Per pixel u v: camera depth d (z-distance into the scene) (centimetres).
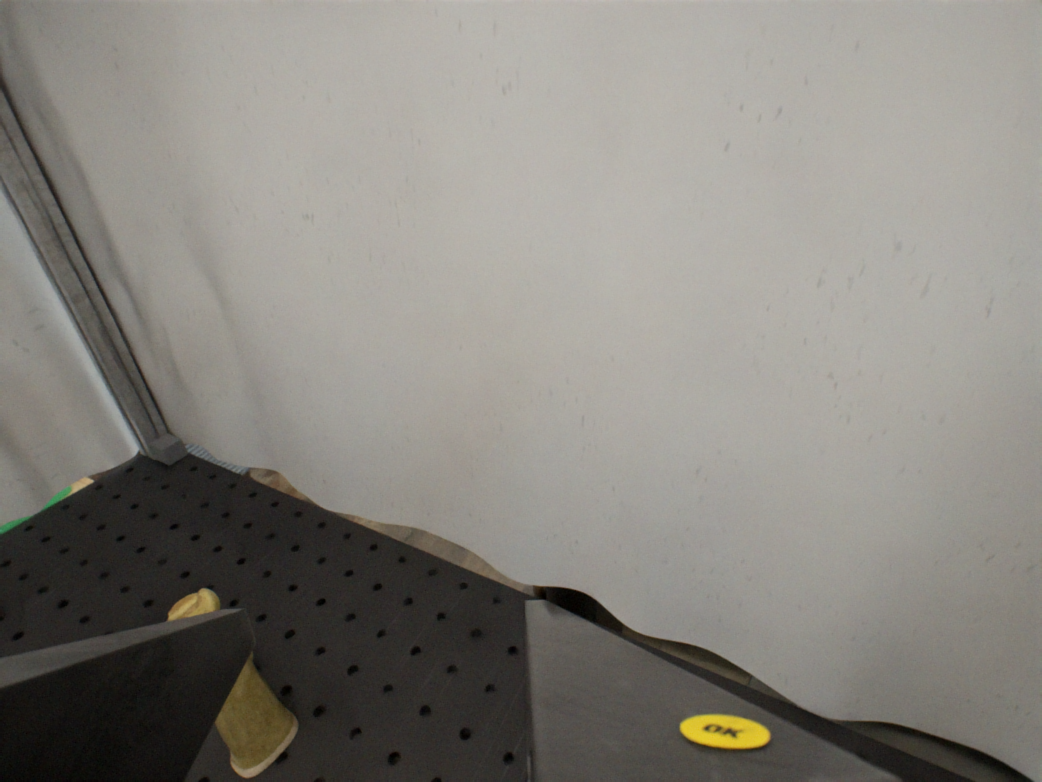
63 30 59.5
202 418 89.2
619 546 58.9
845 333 37.5
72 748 7.3
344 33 44.9
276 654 62.5
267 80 49.8
